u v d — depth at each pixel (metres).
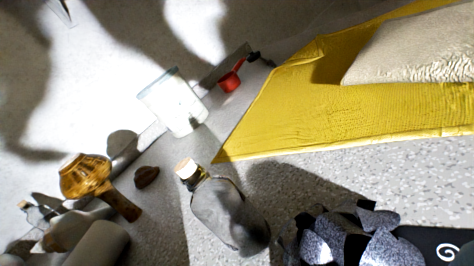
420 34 0.283
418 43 0.268
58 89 0.559
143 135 0.651
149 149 0.644
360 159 0.230
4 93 0.509
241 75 0.689
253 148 0.351
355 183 0.213
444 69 0.225
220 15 0.787
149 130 0.660
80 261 0.286
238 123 0.447
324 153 0.264
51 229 0.415
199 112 0.562
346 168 0.231
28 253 0.528
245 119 0.443
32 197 0.541
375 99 0.282
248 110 0.466
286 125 0.349
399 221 0.159
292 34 0.974
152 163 0.548
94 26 0.593
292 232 0.211
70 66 0.570
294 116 0.356
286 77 0.487
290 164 0.281
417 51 0.258
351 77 0.295
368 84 0.312
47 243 0.404
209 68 0.773
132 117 0.651
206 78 0.749
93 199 0.589
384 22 0.353
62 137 0.567
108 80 0.615
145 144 0.655
